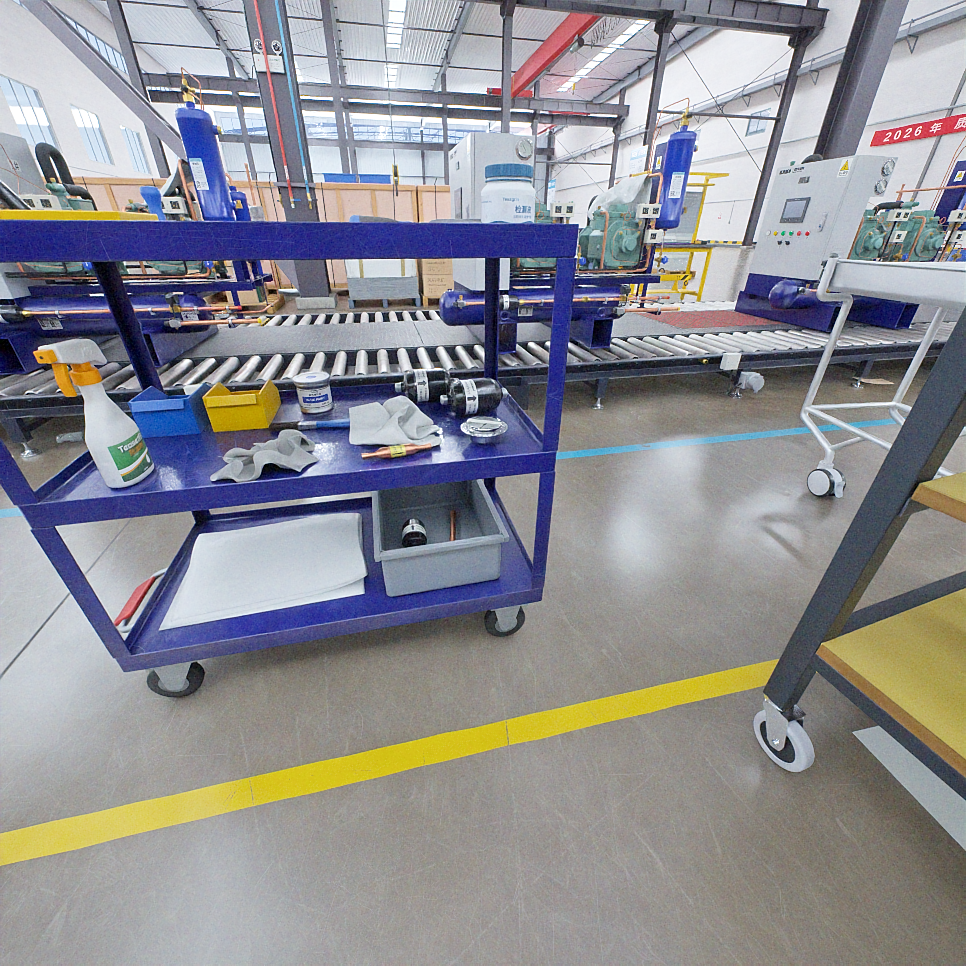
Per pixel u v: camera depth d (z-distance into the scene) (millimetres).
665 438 2062
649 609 1129
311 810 735
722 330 2976
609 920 619
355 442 837
